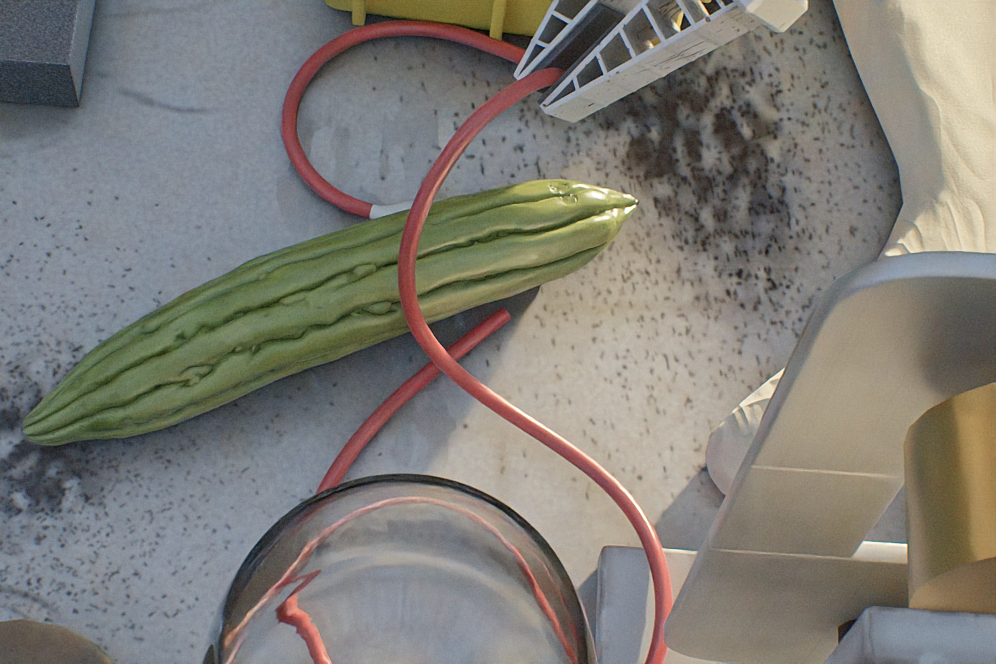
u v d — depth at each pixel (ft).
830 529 1.555
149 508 1.985
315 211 2.129
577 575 1.986
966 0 2.247
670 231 2.148
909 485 1.261
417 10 2.198
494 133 2.182
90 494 1.983
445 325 2.086
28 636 1.808
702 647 1.859
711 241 2.146
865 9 2.216
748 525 1.555
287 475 2.008
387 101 2.189
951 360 1.264
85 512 1.979
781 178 2.183
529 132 2.185
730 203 2.165
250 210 2.125
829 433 1.381
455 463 2.025
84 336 2.054
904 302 1.194
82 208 2.113
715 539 1.589
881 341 1.244
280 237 2.114
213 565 1.966
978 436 1.198
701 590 1.706
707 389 2.076
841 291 1.194
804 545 1.591
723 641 1.838
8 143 2.138
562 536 2.002
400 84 2.199
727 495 1.529
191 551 1.970
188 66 2.190
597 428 2.051
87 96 2.167
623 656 1.916
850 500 1.496
